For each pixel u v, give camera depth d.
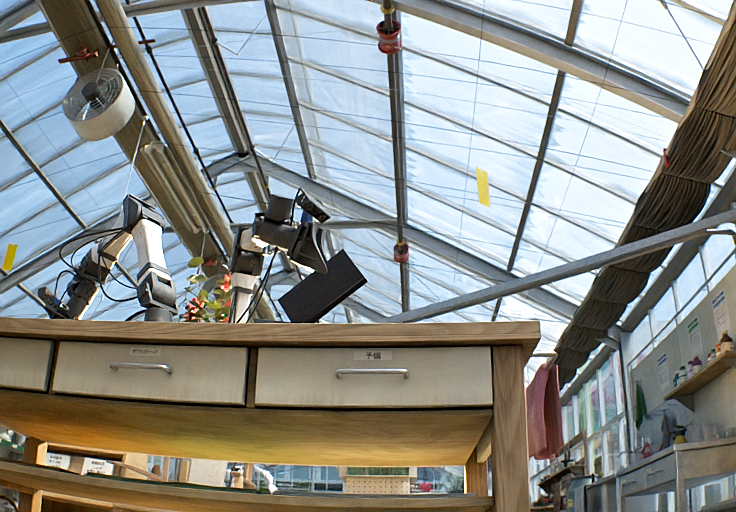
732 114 2.749
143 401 1.191
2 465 1.090
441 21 3.527
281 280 9.498
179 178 4.847
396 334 1.126
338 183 6.613
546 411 1.427
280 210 1.468
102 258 1.550
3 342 1.187
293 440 1.345
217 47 4.857
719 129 2.893
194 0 3.740
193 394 1.119
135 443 1.557
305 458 1.588
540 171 4.518
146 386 1.130
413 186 5.826
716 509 3.258
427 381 1.105
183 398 1.116
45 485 1.356
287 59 5.082
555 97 3.761
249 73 5.794
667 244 3.335
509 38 3.424
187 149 4.631
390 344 1.137
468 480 1.618
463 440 1.314
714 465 2.783
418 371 1.115
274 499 1.051
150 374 1.141
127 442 1.555
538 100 3.960
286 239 1.452
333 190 6.578
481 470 1.628
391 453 1.476
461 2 3.585
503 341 1.118
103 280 1.633
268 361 1.140
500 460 1.039
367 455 1.510
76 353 1.168
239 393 1.116
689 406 3.779
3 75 4.525
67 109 3.487
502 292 3.928
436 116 4.716
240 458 1.652
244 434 1.307
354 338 1.127
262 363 1.139
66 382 1.141
